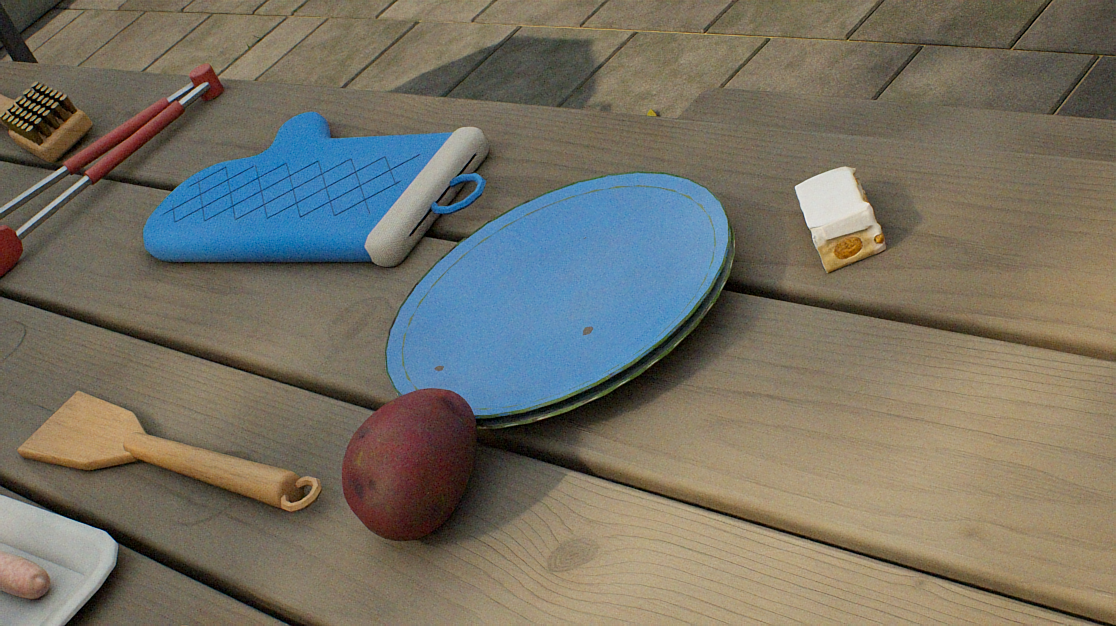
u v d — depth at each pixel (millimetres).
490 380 1047
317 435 1103
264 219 1314
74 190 1519
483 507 979
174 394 1215
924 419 889
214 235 1327
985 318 931
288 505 1032
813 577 836
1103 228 947
